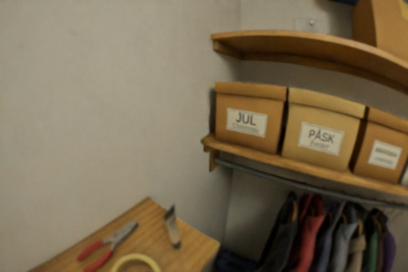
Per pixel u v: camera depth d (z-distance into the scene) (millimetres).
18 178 96
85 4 150
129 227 267
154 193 410
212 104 610
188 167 542
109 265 178
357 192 542
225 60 639
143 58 303
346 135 305
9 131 81
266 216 949
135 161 338
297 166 393
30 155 122
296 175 768
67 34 145
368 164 271
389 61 182
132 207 337
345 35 428
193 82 479
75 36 159
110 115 264
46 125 149
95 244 200
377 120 232
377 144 244
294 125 399
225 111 519
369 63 299
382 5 127
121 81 270
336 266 270
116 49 240
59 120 171
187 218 600
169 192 470
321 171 352
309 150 385
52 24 112
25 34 72
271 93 412
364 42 283
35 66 110
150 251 232
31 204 114
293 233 431
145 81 323
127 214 312
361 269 210
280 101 409
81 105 205
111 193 284
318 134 359
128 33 251
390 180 213
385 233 209
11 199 74
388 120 205
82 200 219
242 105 479
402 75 188
